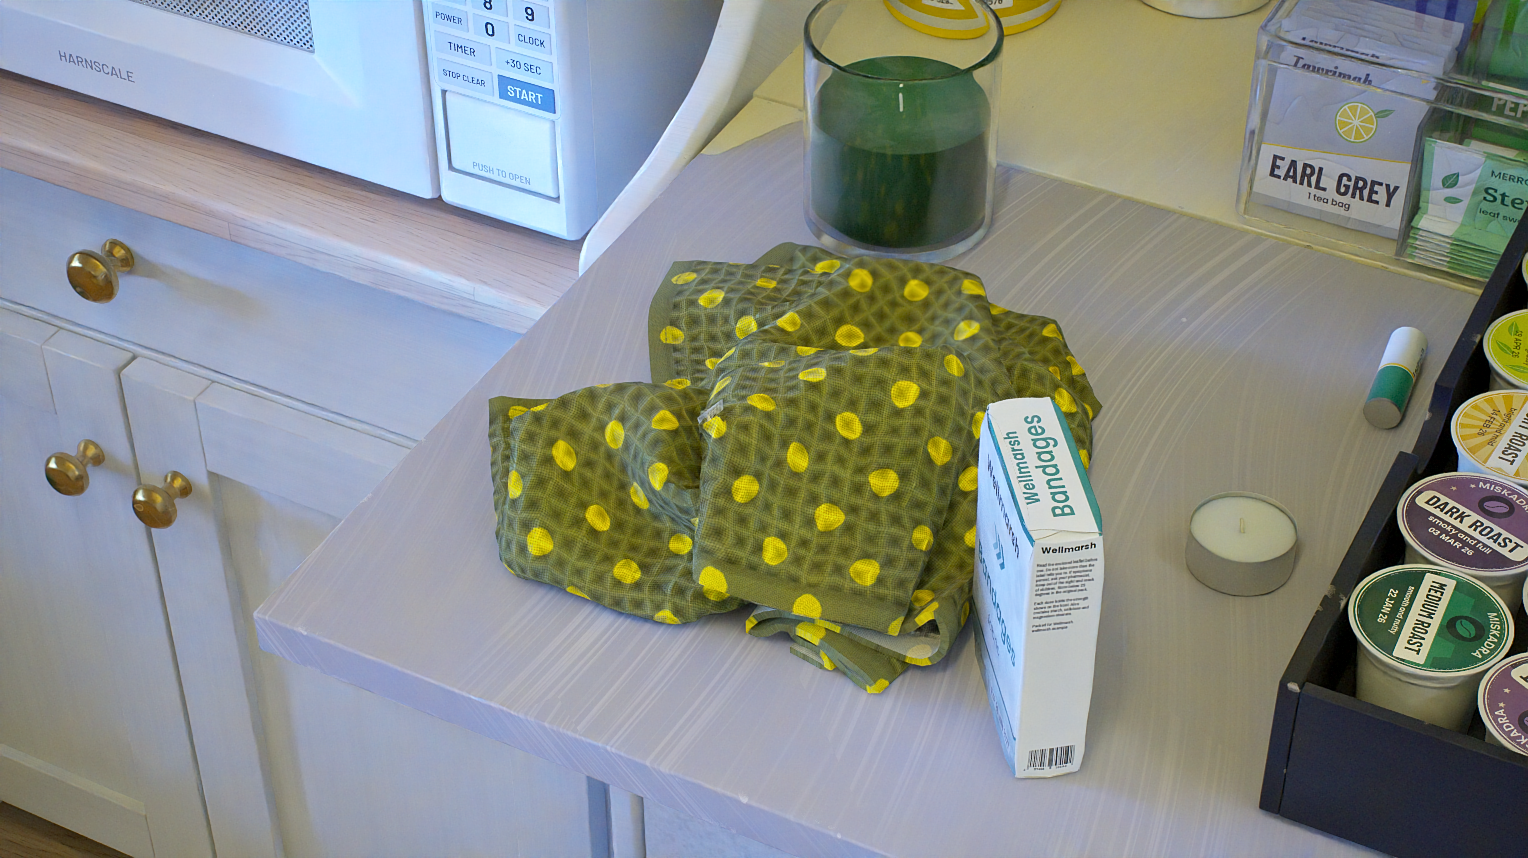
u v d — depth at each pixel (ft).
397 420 4.504
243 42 4.174
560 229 4.043
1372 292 3.515
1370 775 2.680
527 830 4.911
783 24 3.937
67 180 4.363
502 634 3.018
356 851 5.279
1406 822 2.694
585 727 2.903
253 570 4.890
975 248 3.597
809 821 2.795
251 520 4.803
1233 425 3.301
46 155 4.353
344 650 3.004
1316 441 3.276
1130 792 2.825
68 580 5.203
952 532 3.040
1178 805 2.810
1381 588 2.787
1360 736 2.656
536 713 2.920
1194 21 4.058
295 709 5.089
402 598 3.065
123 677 5.263
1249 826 2.787
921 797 2.821
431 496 3.204
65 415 4.841
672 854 4.369
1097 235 3.619
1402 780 2.664
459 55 3.928
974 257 3.581
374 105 4.073
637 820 4.368
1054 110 3.864
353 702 4.984
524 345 3.435
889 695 2.939
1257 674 2.962
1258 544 3.058
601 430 3.071
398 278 4.120
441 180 4.108
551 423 3.078
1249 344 3.429
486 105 3.967
